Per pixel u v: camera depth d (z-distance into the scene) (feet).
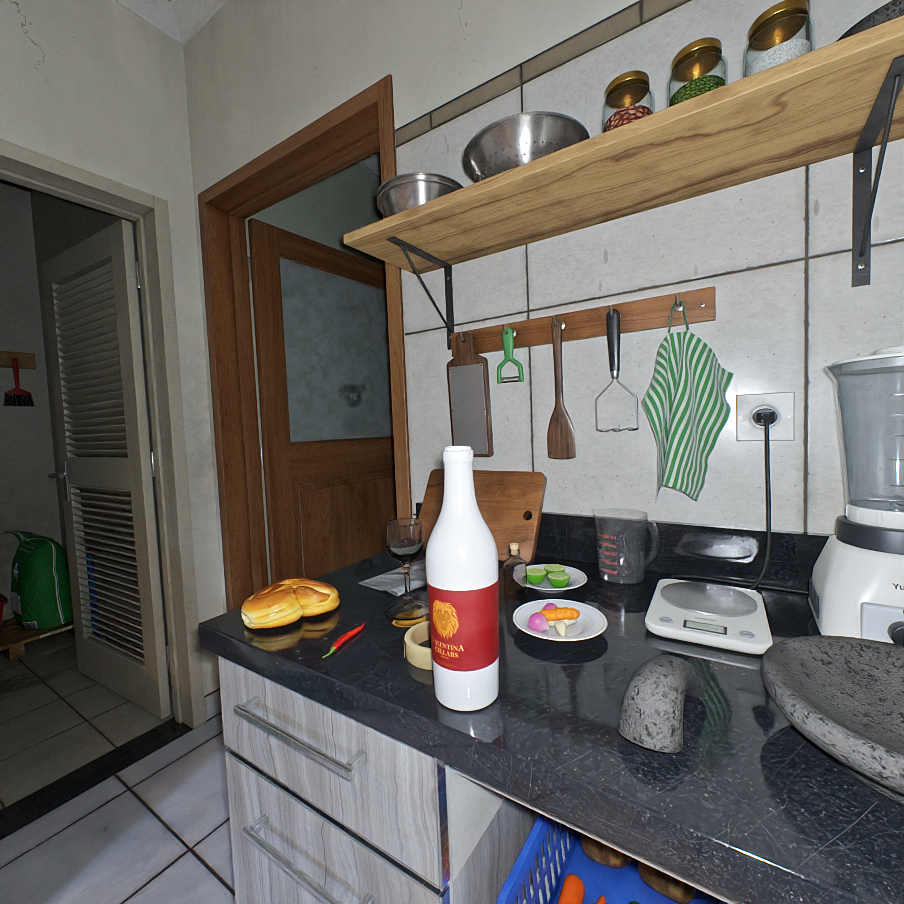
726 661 1.785
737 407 2.576
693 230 2.667
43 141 4.462
